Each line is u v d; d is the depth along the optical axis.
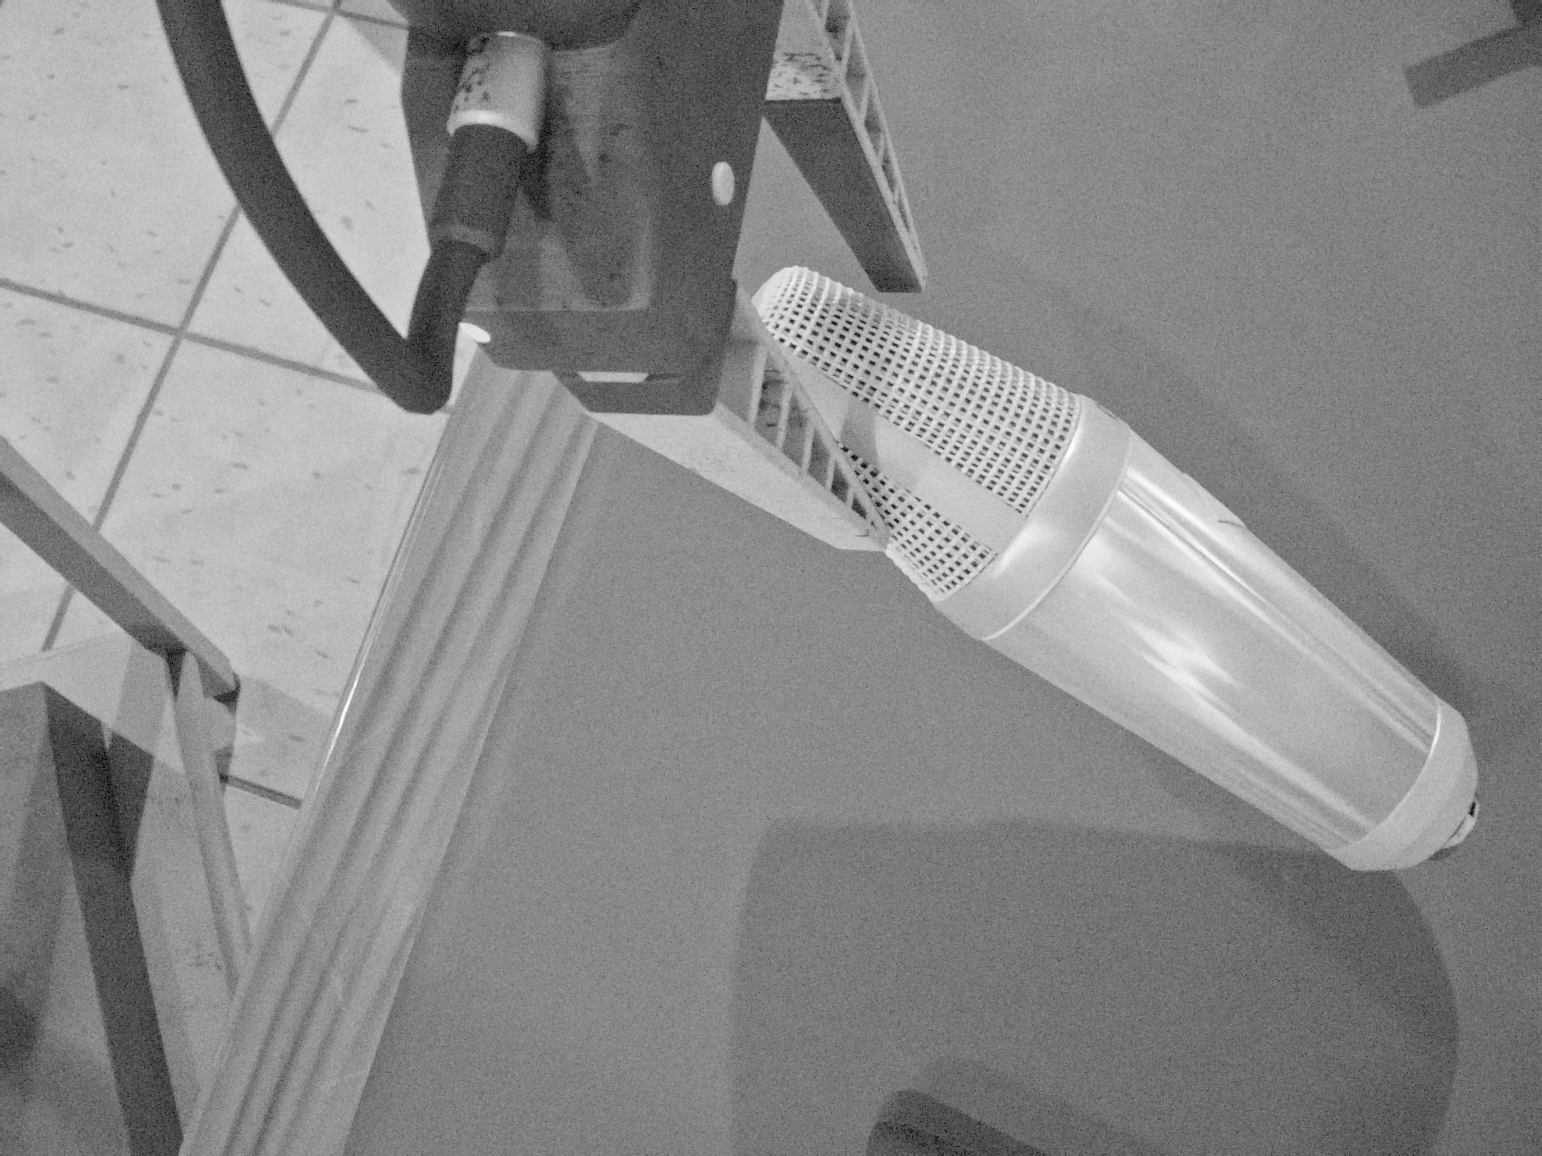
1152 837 0.435
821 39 0.301
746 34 0.245
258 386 1.322
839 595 0.455
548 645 0.452
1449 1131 0.411
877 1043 0.421
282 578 1.277
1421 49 0.503
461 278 0.209
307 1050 0.424
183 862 1.066
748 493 0.321
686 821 0.438
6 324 1.343
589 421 0.472
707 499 0.463
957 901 0.431
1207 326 0.476
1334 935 0.426
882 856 0.435
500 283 0.234
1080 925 0.429
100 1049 0.933
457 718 0.449
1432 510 0.459
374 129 1.387
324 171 1.376
